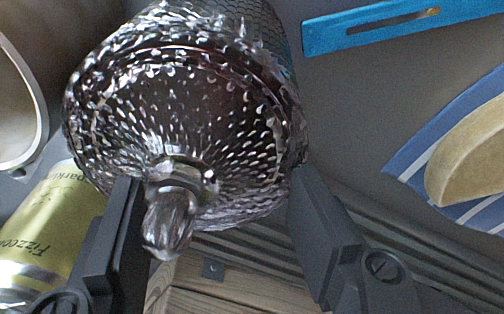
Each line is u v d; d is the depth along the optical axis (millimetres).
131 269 79
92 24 130
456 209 269
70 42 114
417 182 249
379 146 226
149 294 327
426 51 178
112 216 80
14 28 90
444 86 193
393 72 187
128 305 75
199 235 271
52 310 61
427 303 70
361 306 68
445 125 211
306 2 162
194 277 281
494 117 183
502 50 177
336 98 200
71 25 116
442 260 291
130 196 88
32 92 97
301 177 100
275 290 321
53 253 171
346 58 182
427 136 218
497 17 165
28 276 160
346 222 81
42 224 179
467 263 325
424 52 179
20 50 90
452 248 286
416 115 208
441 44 176
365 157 234
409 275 70
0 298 161
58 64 106
